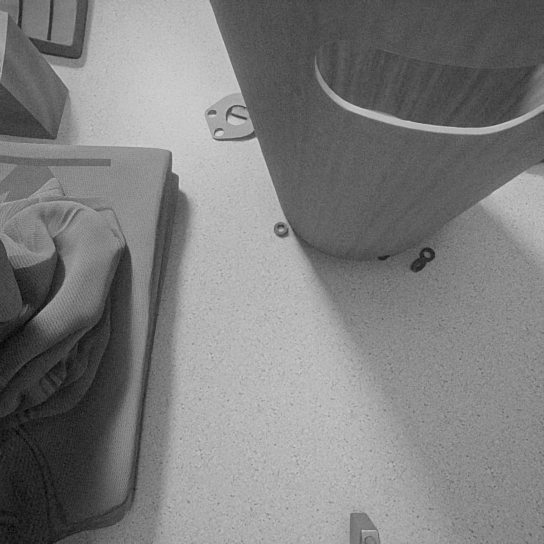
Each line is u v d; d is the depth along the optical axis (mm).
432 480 322
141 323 321
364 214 245
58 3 475
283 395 343
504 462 326
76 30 452
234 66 195
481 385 345
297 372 349
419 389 344
